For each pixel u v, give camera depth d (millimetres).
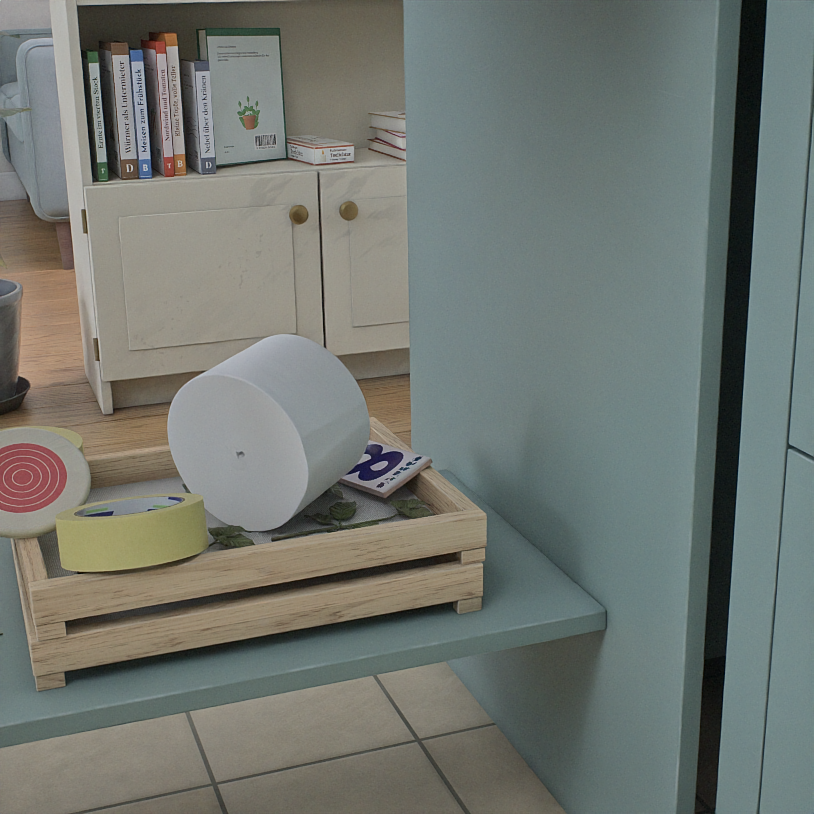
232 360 1014
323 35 2451
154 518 891
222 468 1017
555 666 1112
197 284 2206
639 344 906
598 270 950
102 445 2087
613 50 890
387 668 949
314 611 955
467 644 968
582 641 1054
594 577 1019
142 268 2166
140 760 1220
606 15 893
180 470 1039
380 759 1215
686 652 900
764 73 764
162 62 2121
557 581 1053
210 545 996
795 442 780
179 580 910
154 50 2125
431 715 1287
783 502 803
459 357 1239
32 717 867
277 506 1004
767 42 758
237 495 1020
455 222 1207
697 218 816
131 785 1181
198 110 2163
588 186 949
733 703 882
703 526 874
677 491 881
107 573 895
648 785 973
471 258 1180
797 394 772
